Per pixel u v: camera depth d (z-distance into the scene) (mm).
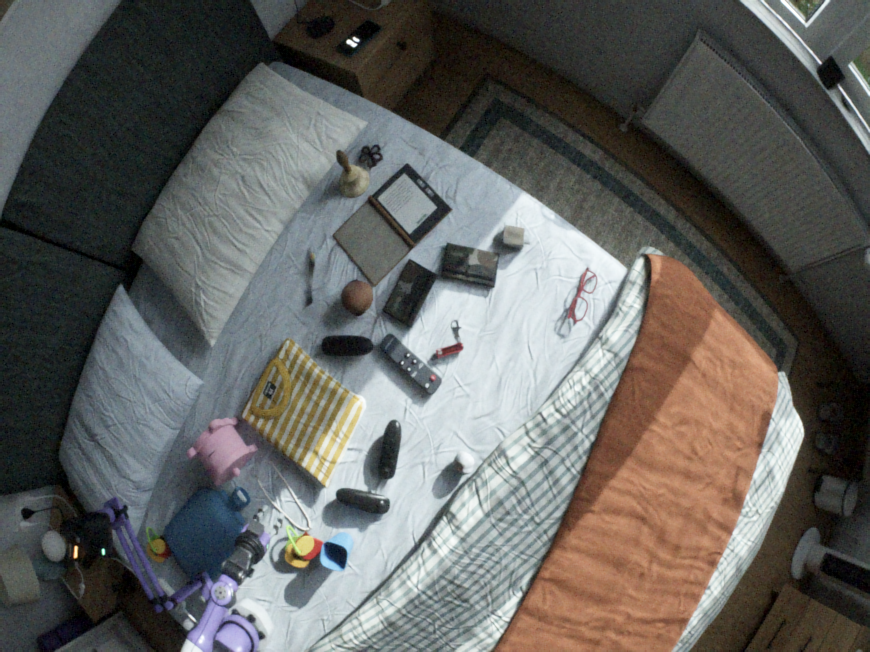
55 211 669
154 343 952
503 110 1592
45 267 709
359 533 959
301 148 923
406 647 867
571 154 1562
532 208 994
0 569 646
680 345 868
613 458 863
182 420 956
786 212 1120
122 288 995
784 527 1373
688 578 823
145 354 923
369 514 961
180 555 928
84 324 945
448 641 864
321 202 1024
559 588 848
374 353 989
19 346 693
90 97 599
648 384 866
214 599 633
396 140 1026
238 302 1017
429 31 1290
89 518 544
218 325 952
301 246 1018
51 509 1057
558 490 875
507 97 1596
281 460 982
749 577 1371
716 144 1185
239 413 997
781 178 1024
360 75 1122
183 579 977
